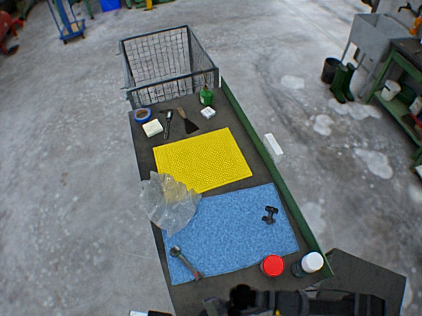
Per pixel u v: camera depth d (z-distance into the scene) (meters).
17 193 2.034
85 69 3.134
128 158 2.248
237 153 1.215
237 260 0.923
